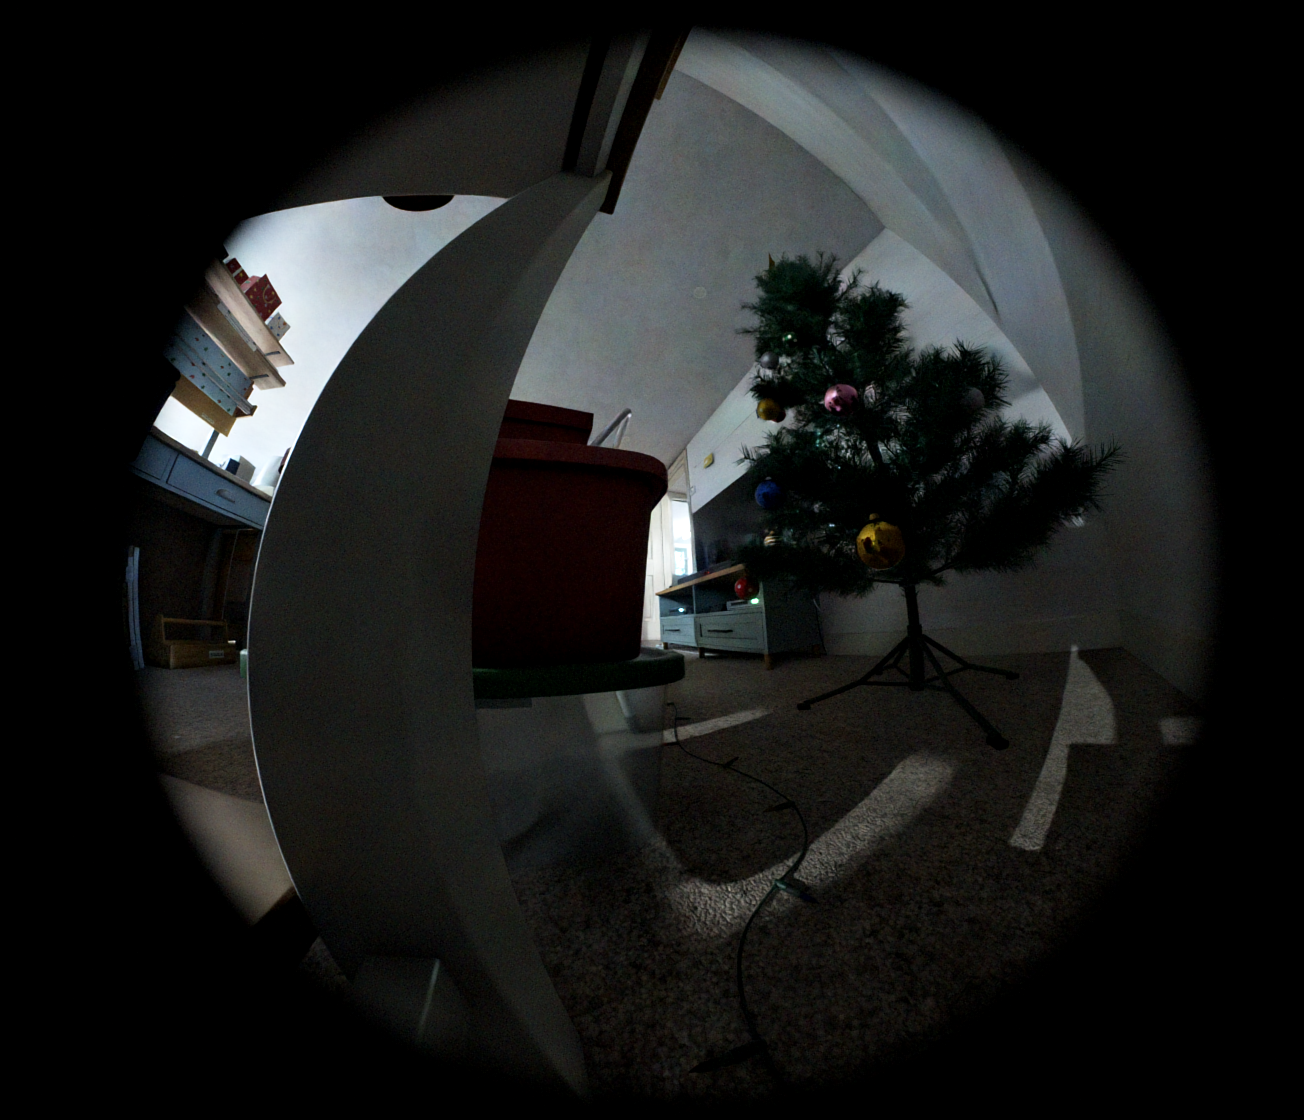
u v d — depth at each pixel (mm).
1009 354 396
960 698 290
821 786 252
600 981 58
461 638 58
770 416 585
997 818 102
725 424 2079
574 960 70
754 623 1089
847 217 588
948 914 54
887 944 55
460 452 51
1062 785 83
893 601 918
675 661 212
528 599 187
